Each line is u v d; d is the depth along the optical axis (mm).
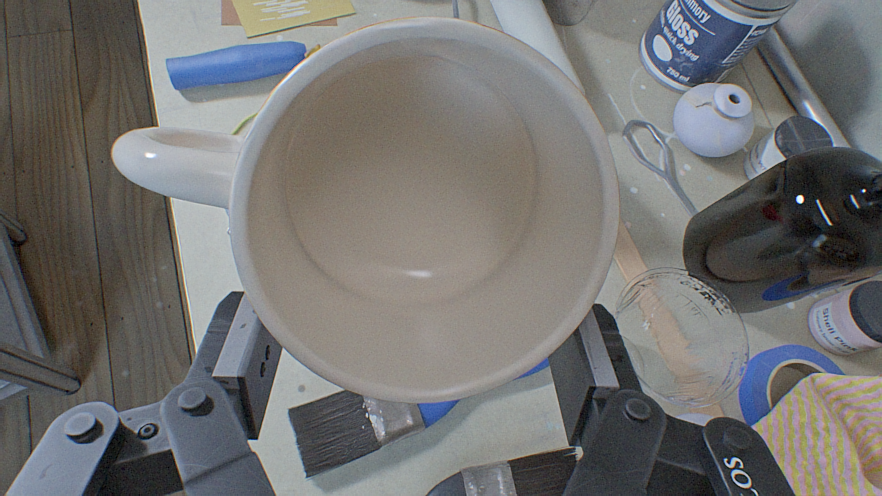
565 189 149
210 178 120
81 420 103
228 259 485
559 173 152
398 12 619
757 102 645
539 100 134
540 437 466
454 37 112
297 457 434
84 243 1267
